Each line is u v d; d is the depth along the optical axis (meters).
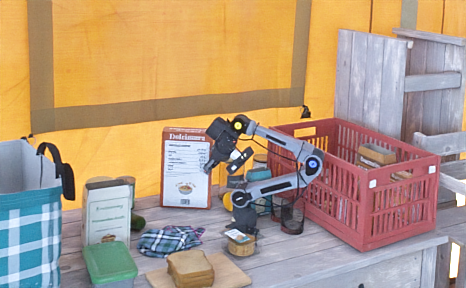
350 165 1.806
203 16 2.221
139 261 1.677
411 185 1.882
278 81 2.424
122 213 1.703
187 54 2.203
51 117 1.981
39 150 1.622
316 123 2.304
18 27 1.907
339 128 2.524
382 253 1.777
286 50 2.427
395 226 1.857
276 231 1.897
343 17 2.571
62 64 1.979
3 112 1.912
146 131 2.167
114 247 1.621
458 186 1.928
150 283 1.555
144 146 2.168
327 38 2.541
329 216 1.897
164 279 1.557
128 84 2.099
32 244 1.344
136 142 2.152
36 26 1.921
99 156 2.086
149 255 1.701
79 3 1.984
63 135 2.017
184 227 1.890
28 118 1.953
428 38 2.479
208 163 1.980
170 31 2.160
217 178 2.341
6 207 1.306
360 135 2.238
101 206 1.672
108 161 2.104
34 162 1.646
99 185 1.731
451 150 2.213
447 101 2.423
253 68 2.356
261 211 2.003
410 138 2.615
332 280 1.711
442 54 2.446
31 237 1.341
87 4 1.998
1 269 1.307
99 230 1.677
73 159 2.042
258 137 2.419
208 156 2.021
